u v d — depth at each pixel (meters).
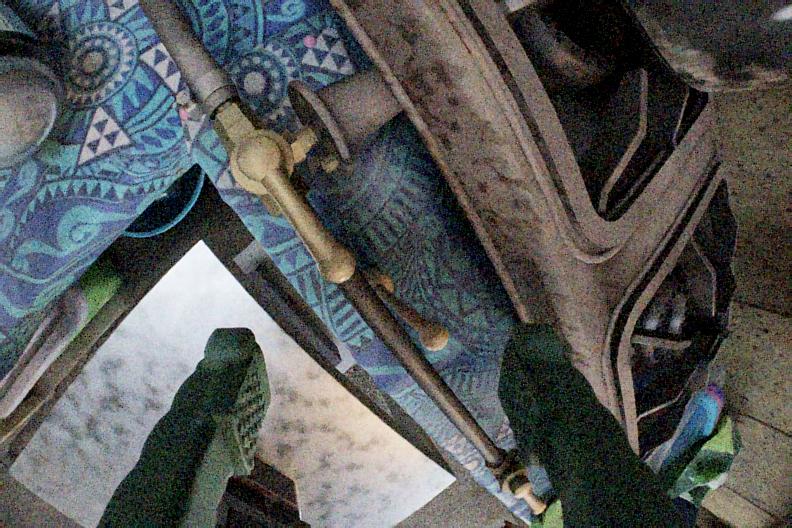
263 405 0.092
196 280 0.289
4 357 0.149
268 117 0.180
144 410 0.287
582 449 0.053
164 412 0.297
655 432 0.221
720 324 0.264
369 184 0.211
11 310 0.131
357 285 0.151
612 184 0.123
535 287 0.150
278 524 0.289
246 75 0.168
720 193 0.191
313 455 0.374
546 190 0.118
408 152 0.215
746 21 0.051
